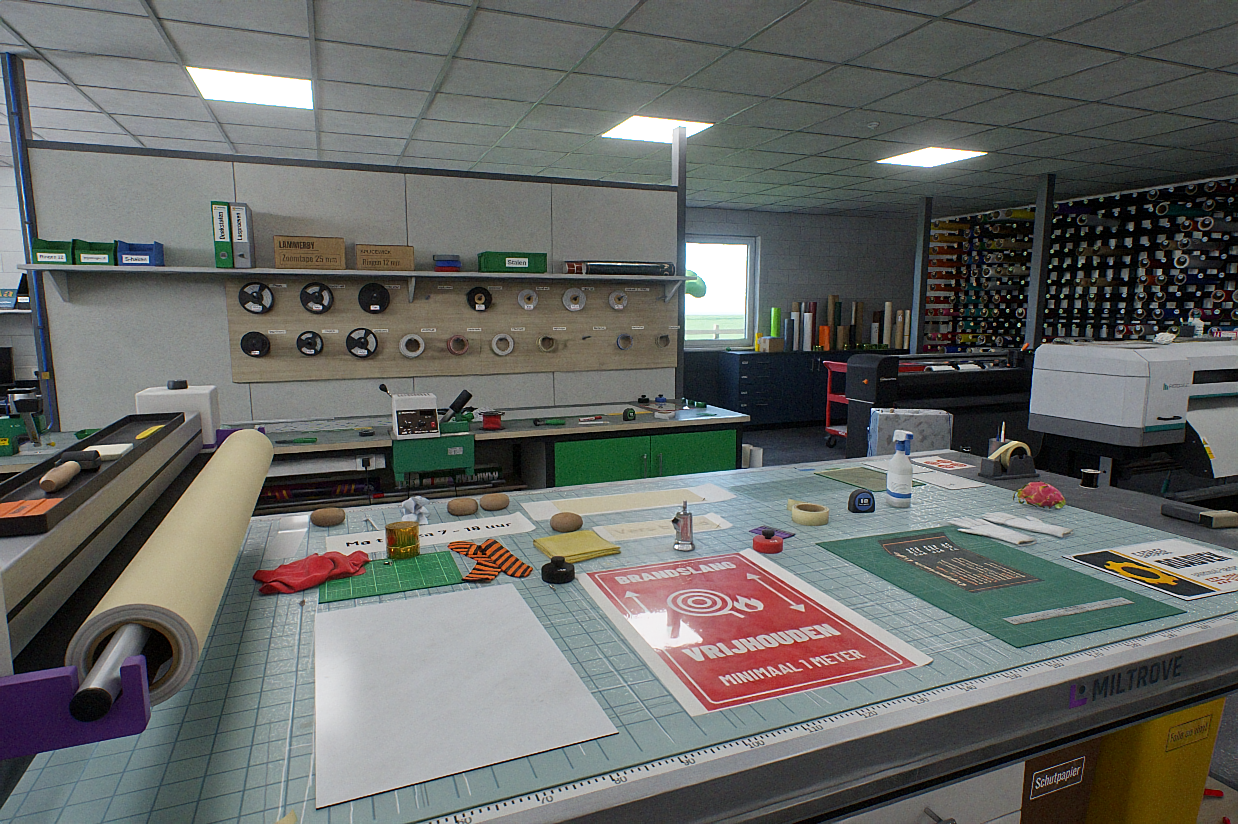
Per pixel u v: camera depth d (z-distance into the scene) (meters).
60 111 4.342
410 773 0.929
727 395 8.718
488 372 4.363
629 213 4.590
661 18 2.930
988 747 1.099
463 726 1.032
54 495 1.031
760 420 8.647
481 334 4.316
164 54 3.357
